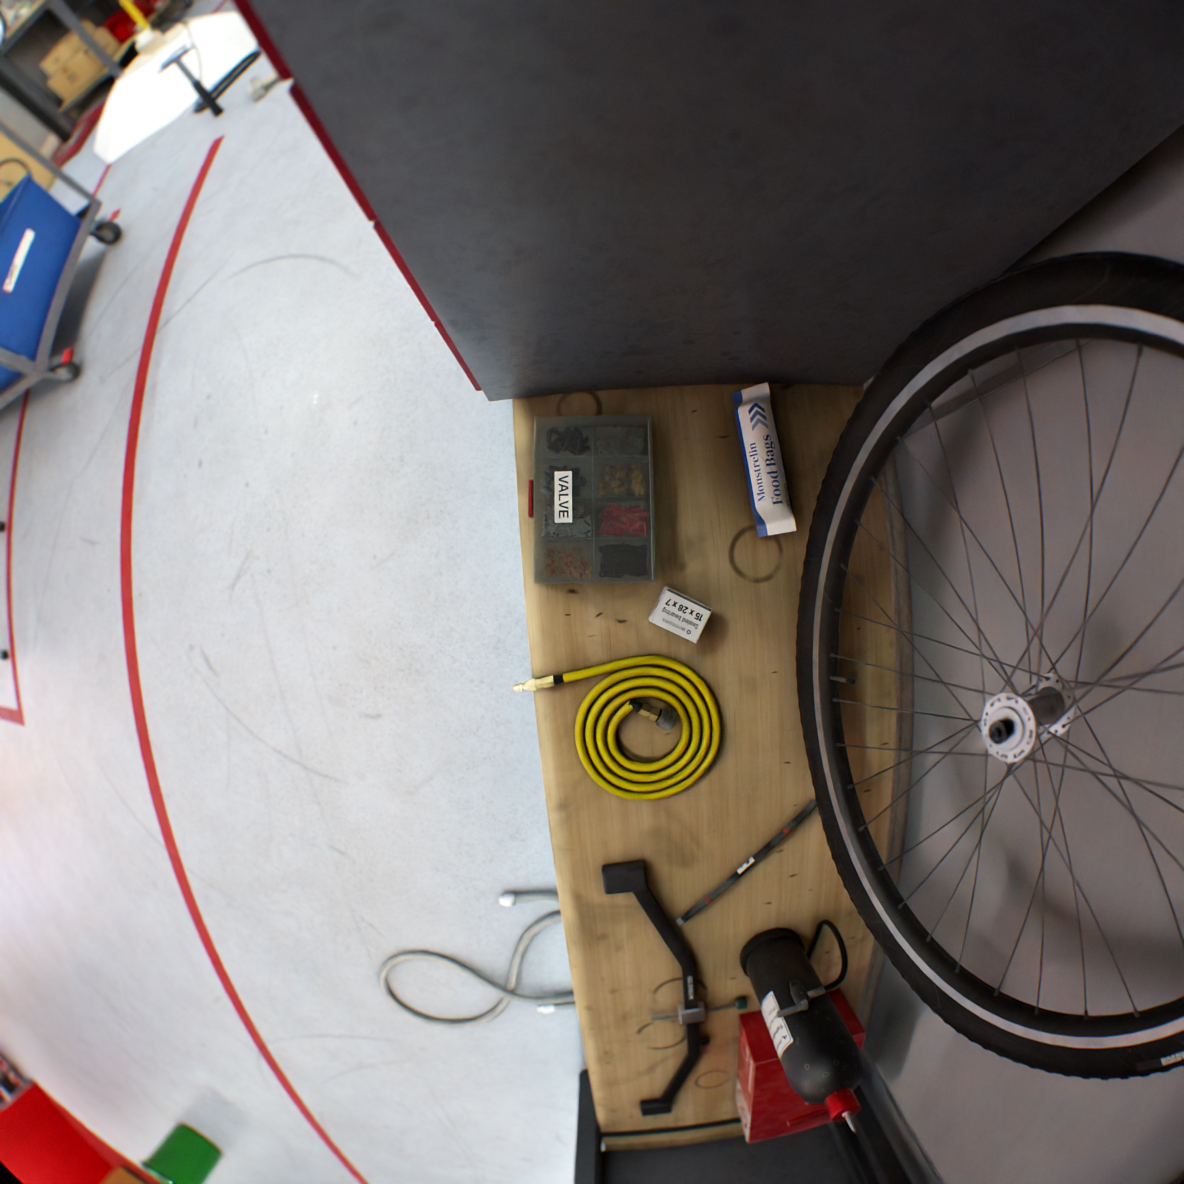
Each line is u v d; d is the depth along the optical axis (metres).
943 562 0.600
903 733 0.698
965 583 0.552
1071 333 0.216
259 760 0.788
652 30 0.142
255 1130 0.729
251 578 0.800
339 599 0.798
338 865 0.780
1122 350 0.251
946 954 0.333
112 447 0.812
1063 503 0.367
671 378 0.609
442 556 0.800
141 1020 0.747
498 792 0.787
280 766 0.787
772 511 0.588
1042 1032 0.176
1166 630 0.240
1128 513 0.281
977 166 0.198
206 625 0.797
